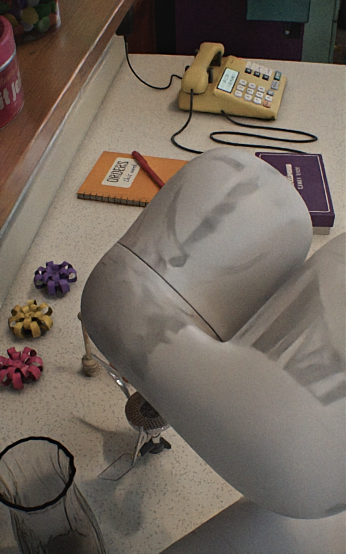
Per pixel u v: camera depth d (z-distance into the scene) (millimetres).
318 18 2231
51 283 894
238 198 279
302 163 1075
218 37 1775
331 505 219
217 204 279
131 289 278
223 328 292
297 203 287
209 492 683
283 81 1354
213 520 381
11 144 461
